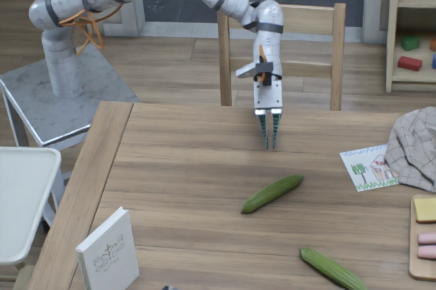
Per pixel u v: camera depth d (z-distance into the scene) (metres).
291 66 2.772
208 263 2.075
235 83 3.842
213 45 4.070
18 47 4.167
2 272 3.109
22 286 2.637
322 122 2.432
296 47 4.014
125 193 2.273
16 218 2.202
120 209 1.934
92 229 2.184
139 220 2.197
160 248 2.121
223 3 2.293
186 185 2.280
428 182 2.213
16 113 2.885
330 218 2.158
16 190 2.279
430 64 3.716
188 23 4.222
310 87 3.785
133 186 2.291
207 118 2.479
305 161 2.318
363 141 2.362
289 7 2.666
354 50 3.966
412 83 3.695
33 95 2.721
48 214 3.015
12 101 2.749
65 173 3.166
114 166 2.354
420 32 3.896
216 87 3.830
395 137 2.355
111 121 2.498
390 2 3.722
